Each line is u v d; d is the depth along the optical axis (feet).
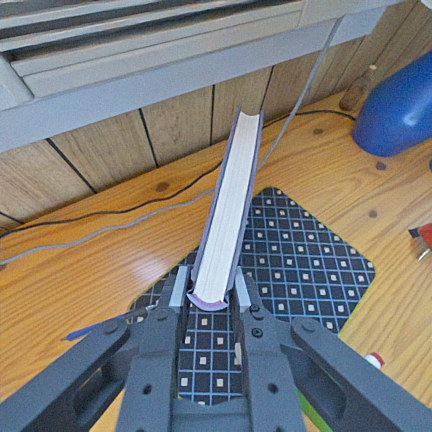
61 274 1.062
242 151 0.482
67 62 0.512
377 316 1.040
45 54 0.490
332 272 1.124
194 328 0.972
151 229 1.198
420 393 0.905
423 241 1.243
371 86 2.306
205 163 1.441
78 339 0.938
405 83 1.205
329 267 1.136
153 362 0.191
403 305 1.070
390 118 1.283
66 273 1.066
